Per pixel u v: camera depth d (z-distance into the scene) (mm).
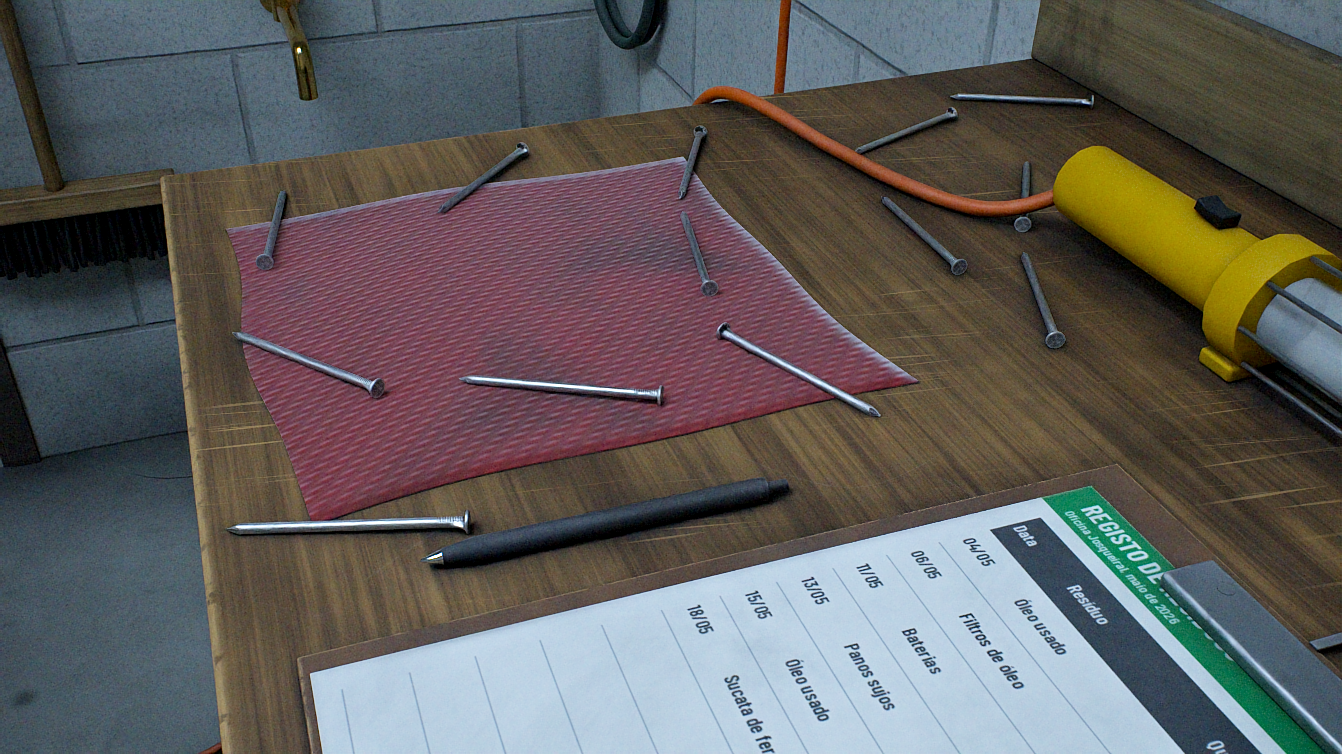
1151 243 592
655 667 410
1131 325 597
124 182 1715
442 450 511
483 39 1839
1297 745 386
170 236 666
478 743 384
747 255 651
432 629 425
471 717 392
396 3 1768
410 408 535
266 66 1751
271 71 1757
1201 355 567
